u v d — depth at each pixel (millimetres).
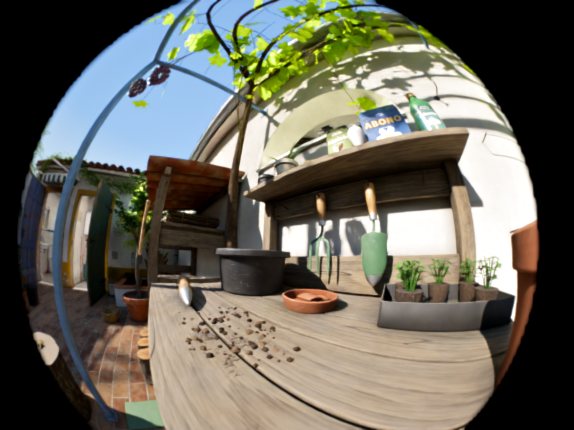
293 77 781
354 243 480
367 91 401
